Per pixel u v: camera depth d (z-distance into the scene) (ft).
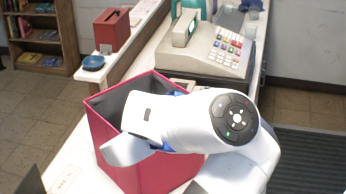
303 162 8.513
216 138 1.560
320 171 8.238
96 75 4.984
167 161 3.790
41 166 8.642
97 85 5.146
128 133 1.941
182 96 1.934
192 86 5.078
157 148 2.045
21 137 9.498
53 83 11.562
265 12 7.952
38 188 3.833
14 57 12.179
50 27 12.041
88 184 4.202
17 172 8.458
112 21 5.274
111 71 5.547
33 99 10.891
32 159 8.832
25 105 10.654
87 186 4.176
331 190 7.746
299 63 10.504
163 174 3.840
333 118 9.779
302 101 10.453
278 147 1.826
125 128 1.904
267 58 10.699
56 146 9.220
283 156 8.716
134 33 5.955
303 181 8.037
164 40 5.538
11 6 11.045
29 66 12.059
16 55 12.275
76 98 10.878
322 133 9.298
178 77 5.339
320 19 9.630
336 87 10.555
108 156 2.133
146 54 6.577
